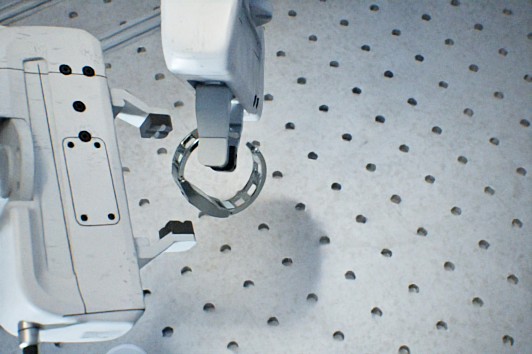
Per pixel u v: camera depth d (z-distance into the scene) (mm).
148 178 872
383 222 850
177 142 896
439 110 927
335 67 971
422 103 932
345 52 968
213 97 456
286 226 845
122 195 440
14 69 439
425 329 790
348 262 826
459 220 854
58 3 998
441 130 914
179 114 916
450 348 781
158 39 972
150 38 972
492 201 867
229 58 400
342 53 967
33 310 376
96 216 424
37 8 984
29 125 428
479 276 821
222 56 396
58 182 424
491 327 793
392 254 831
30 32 458
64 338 411
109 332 411
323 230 844
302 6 1004
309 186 871
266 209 855
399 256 830
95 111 456
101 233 420
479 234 846
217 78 420
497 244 840
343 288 811
